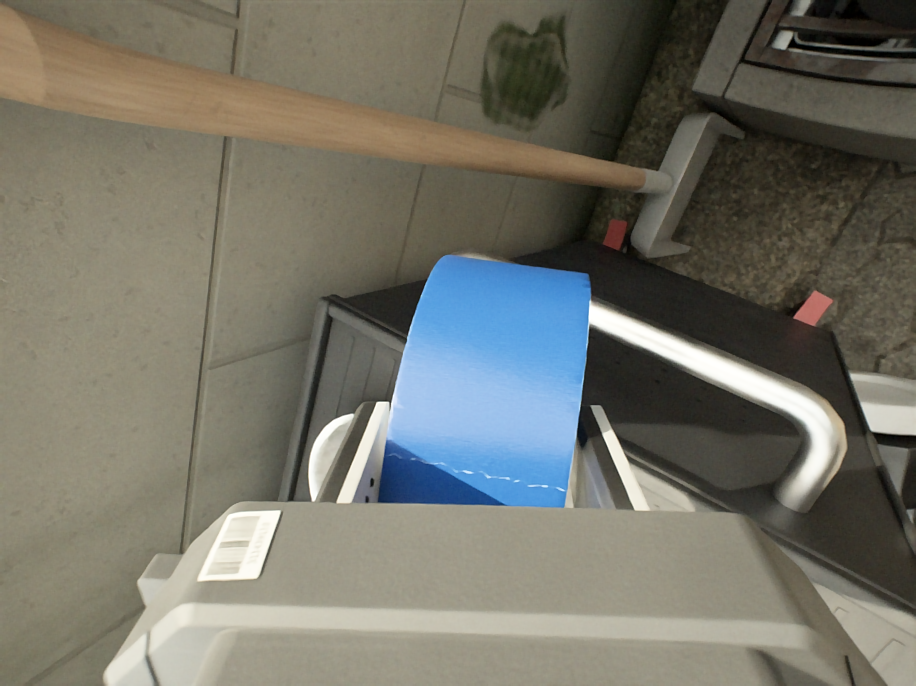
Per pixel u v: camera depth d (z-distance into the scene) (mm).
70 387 363
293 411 589
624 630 80
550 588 85
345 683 74
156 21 311
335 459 135
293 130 327
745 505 363
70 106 246
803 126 803
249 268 447
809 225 1050
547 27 681
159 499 478
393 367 450
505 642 80
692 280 1007
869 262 1022
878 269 1018
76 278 334
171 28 318
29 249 307
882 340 1040
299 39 392
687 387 523
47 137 292
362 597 83
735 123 1070
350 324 447
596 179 674
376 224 565
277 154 420
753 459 426
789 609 81
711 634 79
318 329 465
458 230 724
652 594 84
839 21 696
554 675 75
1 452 346
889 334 1034
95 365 370
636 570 87
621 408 441
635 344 400
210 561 90
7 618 411
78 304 342
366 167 513
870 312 1039
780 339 795
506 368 146
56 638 456
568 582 85
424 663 77
